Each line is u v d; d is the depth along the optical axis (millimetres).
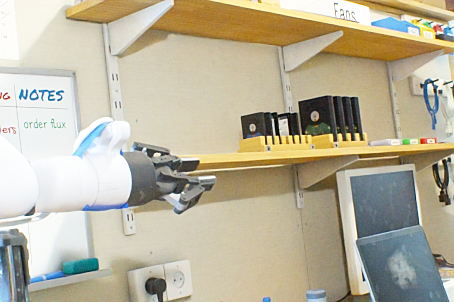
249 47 1988
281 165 2032
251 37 1906
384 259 1616
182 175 978
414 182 2231
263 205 1948
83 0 1480
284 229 2005
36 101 1427
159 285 1537
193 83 1798
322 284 2110
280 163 1916
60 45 1504
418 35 2282
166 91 1722
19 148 1385
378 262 1595
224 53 1903
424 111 2764
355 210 1966
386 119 2528
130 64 1646
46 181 835
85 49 1552
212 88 1850
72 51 1525
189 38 1807
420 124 2724
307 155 1701
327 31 1941
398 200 2148
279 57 2081
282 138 1758
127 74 1635
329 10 2108
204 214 1769
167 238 1665
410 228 1743
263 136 1702
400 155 2475
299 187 2058
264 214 1946
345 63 2365
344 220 1954
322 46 1986
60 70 1477
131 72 1645
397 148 2042
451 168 2748
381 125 2496
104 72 1584
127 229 1562
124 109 1615
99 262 1510
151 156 1018
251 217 1904
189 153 1756
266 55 2043
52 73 1461
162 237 1654
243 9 1607
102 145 906
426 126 2761
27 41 1443
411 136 2656
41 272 1388
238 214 1865
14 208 764
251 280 1872
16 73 1398
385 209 2085
